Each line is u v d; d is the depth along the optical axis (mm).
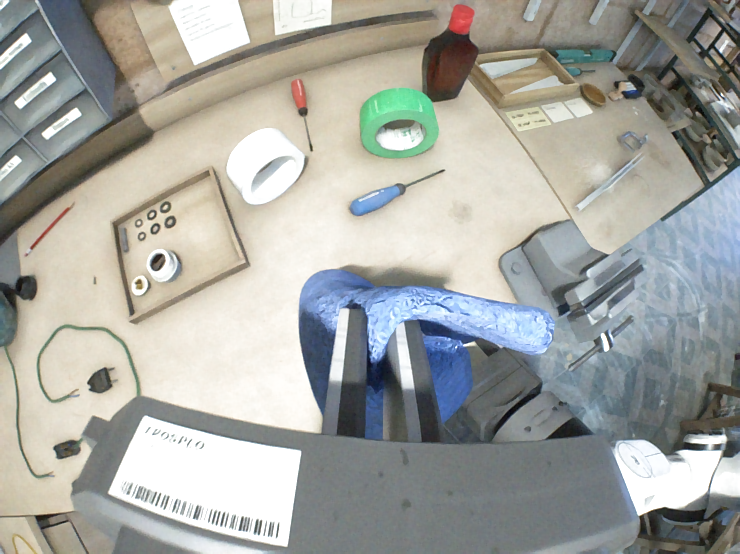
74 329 447
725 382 1361
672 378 1367
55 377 417
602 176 723
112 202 521
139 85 475
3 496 300
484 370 360
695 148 1175
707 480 232
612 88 855
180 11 375
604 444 54
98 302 465
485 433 330
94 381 424
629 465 204
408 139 553
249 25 469
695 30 747
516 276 504
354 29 586
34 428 379
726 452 229
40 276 468
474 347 483
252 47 516
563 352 1393
